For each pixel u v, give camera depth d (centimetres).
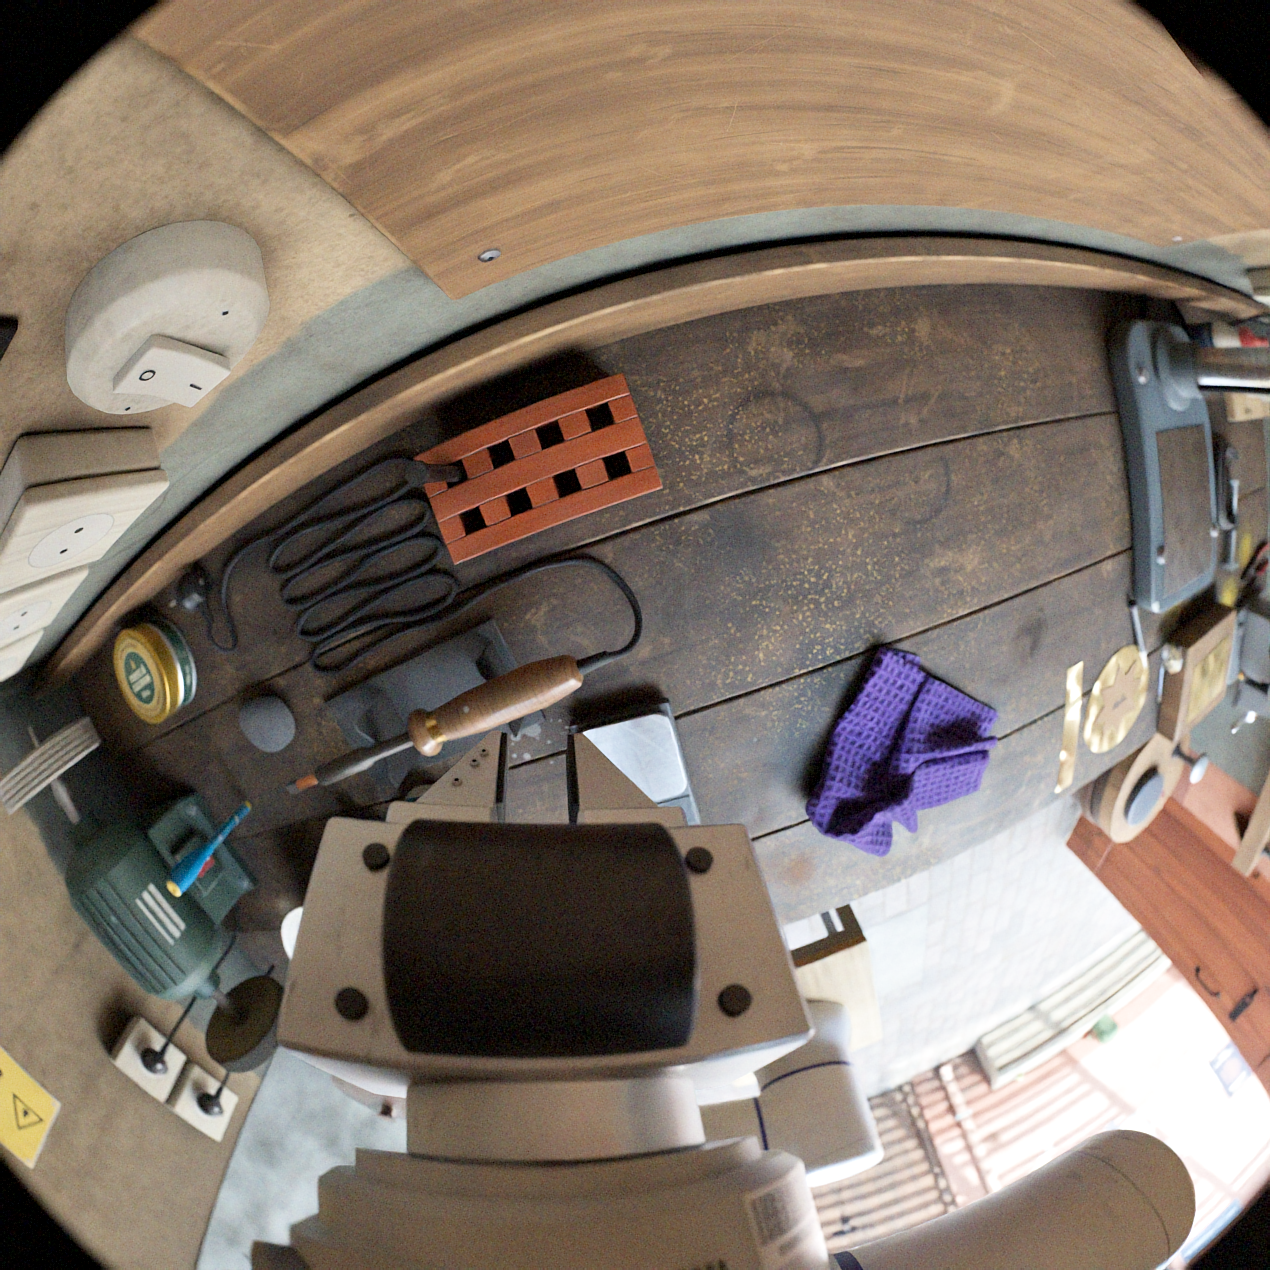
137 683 31.6
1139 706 42.9
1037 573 36.7
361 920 7.6
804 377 31.2
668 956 6.7
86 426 9.7
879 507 34.5
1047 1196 6.1
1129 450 31.7
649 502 34.0
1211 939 74.2
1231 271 13.7
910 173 12.2
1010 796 45.3
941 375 31.0
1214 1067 93.6
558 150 9.0
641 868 7.7
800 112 8.5
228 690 37.1
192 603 31.3
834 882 47.1
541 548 34.7
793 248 22.2
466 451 28.0
